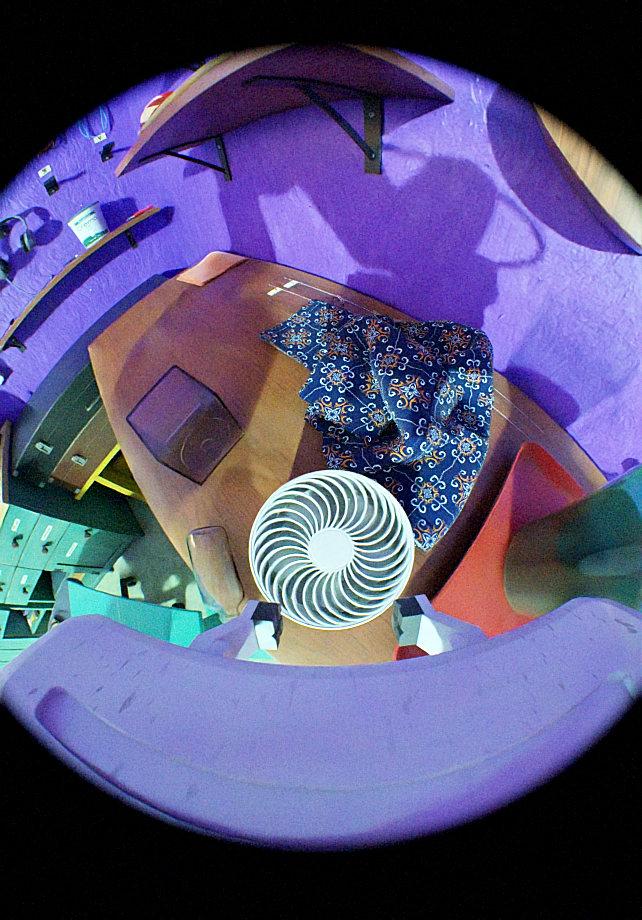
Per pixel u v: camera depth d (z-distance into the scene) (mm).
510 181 89
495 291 214
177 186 357
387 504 192
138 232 489
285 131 150
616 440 173
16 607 340
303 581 190
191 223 491
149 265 624
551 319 178
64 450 519
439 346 269
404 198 189
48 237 228
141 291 590
